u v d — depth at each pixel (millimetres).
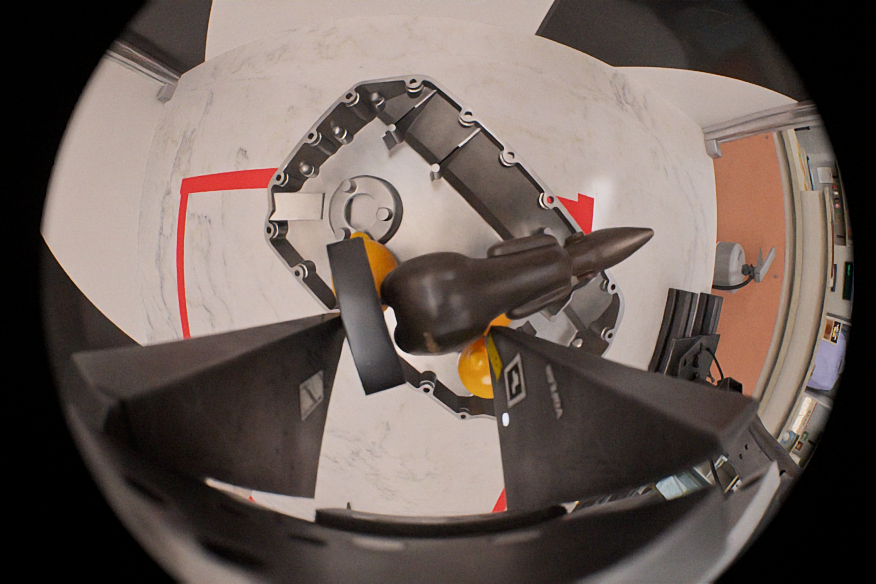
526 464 54
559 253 124
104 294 129
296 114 221
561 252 125
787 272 302
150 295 227
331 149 220
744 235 548
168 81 147
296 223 236
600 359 50
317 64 212
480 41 221
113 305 151
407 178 238
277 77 208
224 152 217
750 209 495
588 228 261
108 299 139
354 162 232
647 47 158
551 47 226
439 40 219
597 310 245
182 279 232
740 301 566
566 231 217
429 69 225
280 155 227
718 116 191
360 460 284
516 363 73
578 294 245
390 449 283
